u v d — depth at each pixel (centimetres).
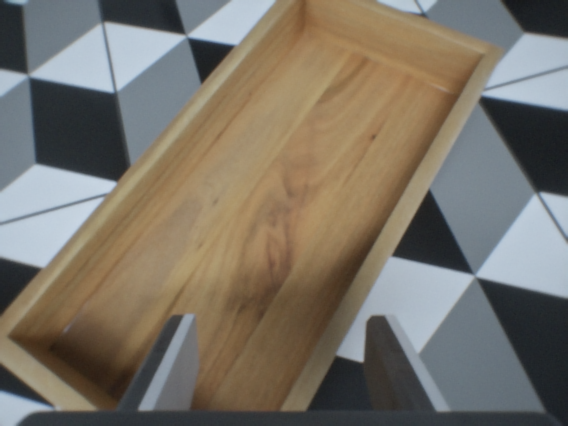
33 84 35.8
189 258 27.7
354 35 33.1
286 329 25.7
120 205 25.1
